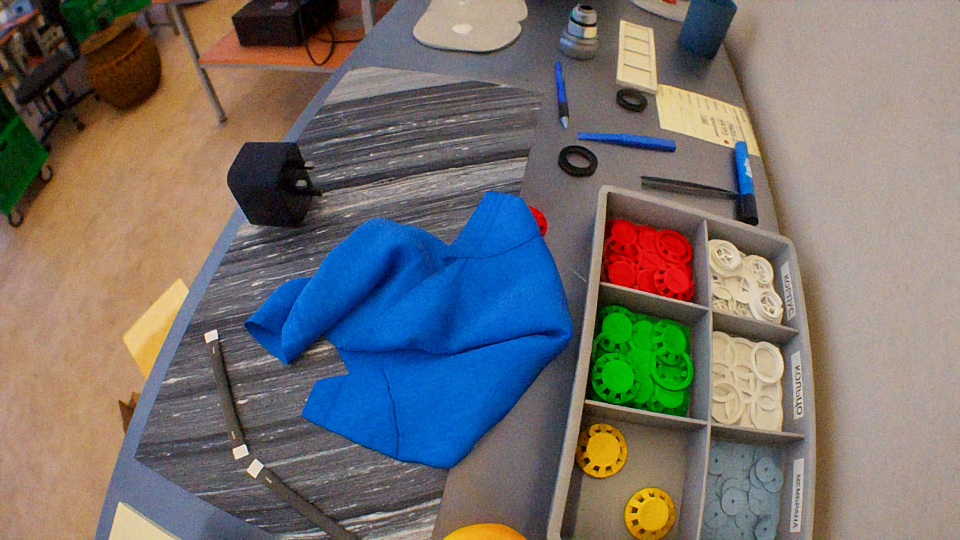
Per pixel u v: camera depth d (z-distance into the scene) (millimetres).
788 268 350
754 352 323
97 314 1180
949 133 181
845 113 323
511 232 368
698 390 303
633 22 631
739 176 439
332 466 278
